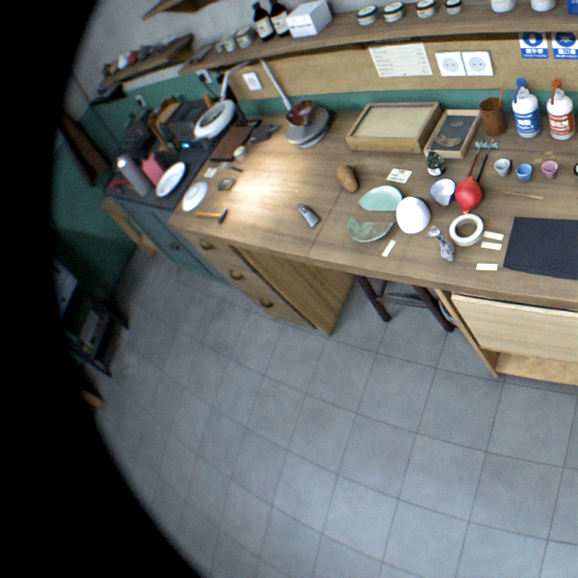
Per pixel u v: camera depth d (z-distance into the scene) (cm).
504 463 154.4
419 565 127.7
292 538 130.2
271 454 154.9
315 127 141.5
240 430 161.2
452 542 134.3
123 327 198.2
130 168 133.8
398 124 138.6
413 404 171.2
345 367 182.6
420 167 131.2
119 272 225.5
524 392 172.2
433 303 175.0
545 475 150.5
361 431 163.7
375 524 138.0
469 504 144.3
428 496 146.4
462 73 130.2
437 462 155.4
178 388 173.1
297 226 121.9
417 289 166.6
